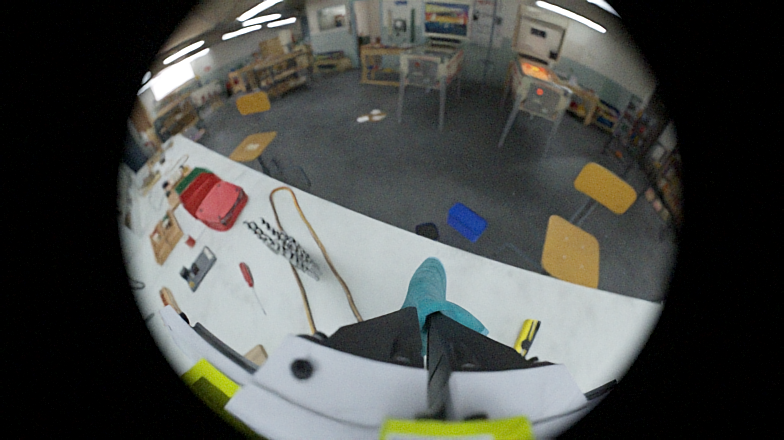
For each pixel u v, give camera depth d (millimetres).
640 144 1438
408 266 379
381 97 3259
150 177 583
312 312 313
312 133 2480
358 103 3103
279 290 336
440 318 91
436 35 2376
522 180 1837
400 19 3546
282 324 291
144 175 677
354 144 2248
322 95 3535
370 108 2936
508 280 349
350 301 323
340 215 462
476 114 2823
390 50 3257
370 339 58
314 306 321
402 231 433
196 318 255
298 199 497
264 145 1270
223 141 2635
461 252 396
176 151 809
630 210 1515
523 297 322
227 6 2312
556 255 733
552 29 1563
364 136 2361
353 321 307
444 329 77
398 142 2256
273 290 334
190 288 291
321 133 2463
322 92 3675
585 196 1684
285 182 1848
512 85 2173
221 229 412
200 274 321
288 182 1847
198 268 325
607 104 2620
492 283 348
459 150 2153
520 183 1807
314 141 2337
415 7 3306
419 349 56
